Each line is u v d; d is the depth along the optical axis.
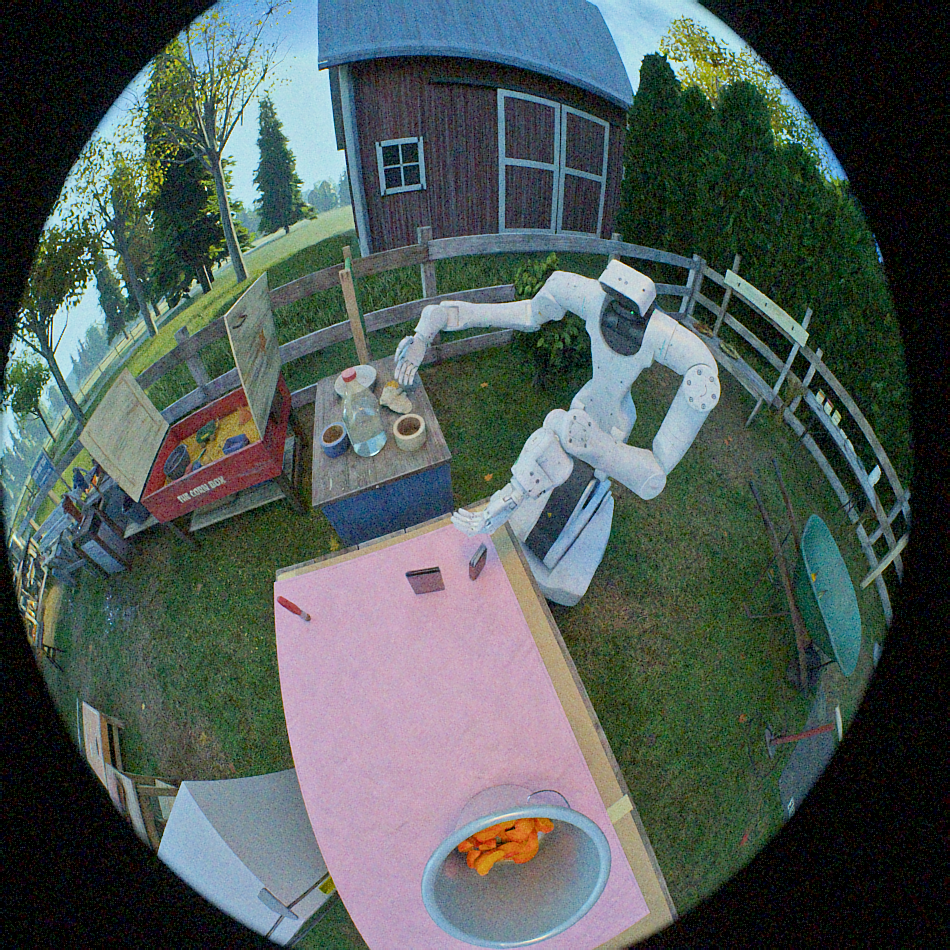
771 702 0.540
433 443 0.896
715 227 2.439
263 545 1.552
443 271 4.225
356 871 0.214
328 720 0.473
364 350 1.277
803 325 1.318
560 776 0.379
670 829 0.378
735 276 2.162
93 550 0.914
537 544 1.080
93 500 0.822
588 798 0.327
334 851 0.243
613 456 0.568
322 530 1.627
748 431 1.960
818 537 0.647
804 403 1.963
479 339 2.599
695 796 0.445
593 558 1.066
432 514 1.041
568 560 1.074
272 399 1.420
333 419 1.000
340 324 2.020
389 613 0.654
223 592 1.318
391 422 0.968
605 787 0.335
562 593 1.032
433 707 0.510
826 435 1.476
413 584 0.629
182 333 1.399
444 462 0.861
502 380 2.460
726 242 2.391
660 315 0.480
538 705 0.496
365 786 0.378
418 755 0.437
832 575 0.472
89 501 0.802
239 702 0.917
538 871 0.191
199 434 1.459
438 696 0.526
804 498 1.322
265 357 1.310
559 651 0.571
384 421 0.973
